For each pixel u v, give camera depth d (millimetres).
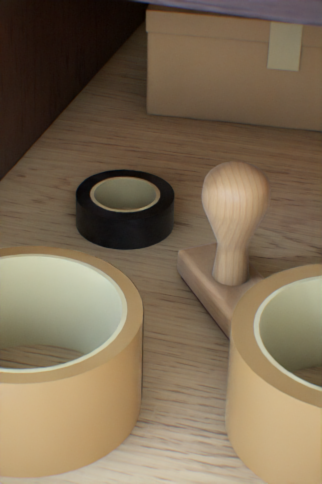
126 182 626
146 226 593
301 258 594
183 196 645
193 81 711
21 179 658
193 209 633
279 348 503
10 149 662
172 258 592
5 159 658
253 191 511
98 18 765
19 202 636
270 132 713
